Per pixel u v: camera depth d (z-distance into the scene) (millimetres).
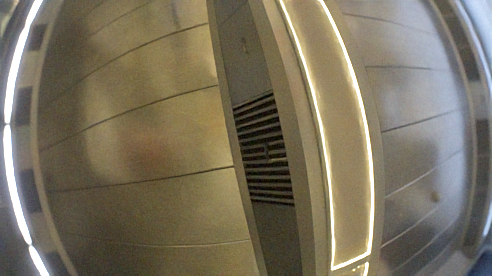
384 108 844
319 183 572
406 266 844
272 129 681
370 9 844
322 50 568
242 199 838
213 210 844
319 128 560
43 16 689
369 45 844
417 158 844
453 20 696
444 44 845
